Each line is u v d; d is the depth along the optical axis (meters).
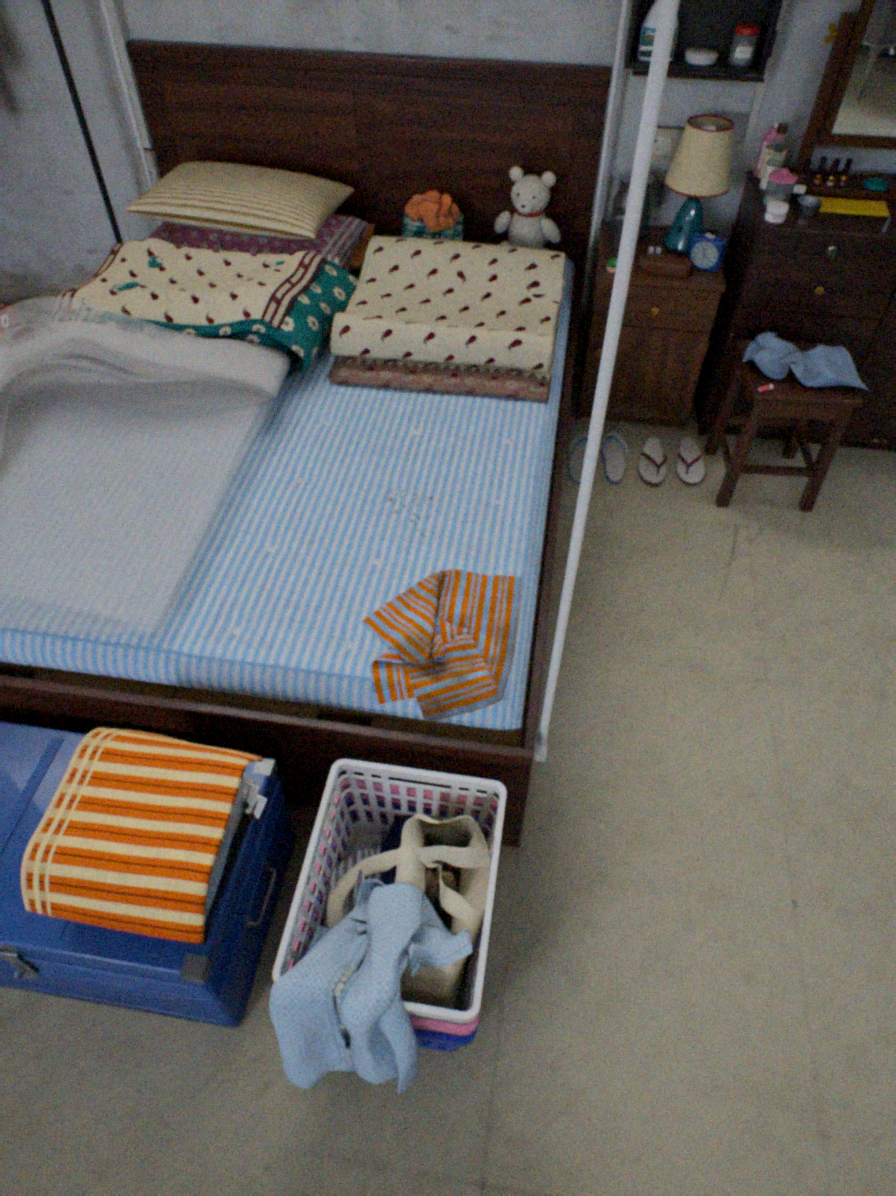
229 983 1.476
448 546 1.789
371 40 2.433
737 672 2.151
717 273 2.469
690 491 2.632
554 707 2.075
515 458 1.996
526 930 1.704
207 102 2.587
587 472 1.085
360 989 1.255
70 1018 1.587
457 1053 1.550
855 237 2.237
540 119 2.473
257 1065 1.535
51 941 1.355
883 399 2.594
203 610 1.663
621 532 2.504
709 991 1.626
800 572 2.395
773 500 2.605
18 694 1.652
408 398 2.163
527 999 1.614
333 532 1.817
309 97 2.529
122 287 2.220
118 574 1.729
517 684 1.565
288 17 2.422
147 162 2.717
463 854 1.389
